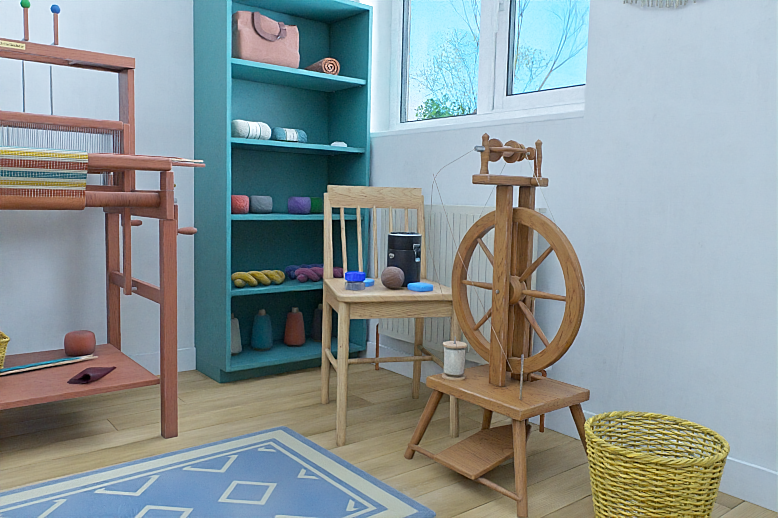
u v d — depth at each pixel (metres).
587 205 1.949
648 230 1.796
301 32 2.841
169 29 2.499
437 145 2.465
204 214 2.536
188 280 2.635
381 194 2.271
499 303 1.678
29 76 2.217
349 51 2.819
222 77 2.356
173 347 1.900
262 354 2.641
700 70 1.666
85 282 2.388
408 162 2.605
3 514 1.435
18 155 1.601
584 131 1.948
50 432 1.941
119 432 1.955
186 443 1.882
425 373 2.548
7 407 1.676
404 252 2.034
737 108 1.598
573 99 2.207
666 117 1.743
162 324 1.887
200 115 2.531
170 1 2.493
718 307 1.652
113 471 1.668
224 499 1.531
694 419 1.713
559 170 2.025
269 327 2.710
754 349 1.587
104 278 2.429
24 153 1.605
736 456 1.631
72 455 1.778
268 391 2.399
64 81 2.286
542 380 1.767
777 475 1.543
